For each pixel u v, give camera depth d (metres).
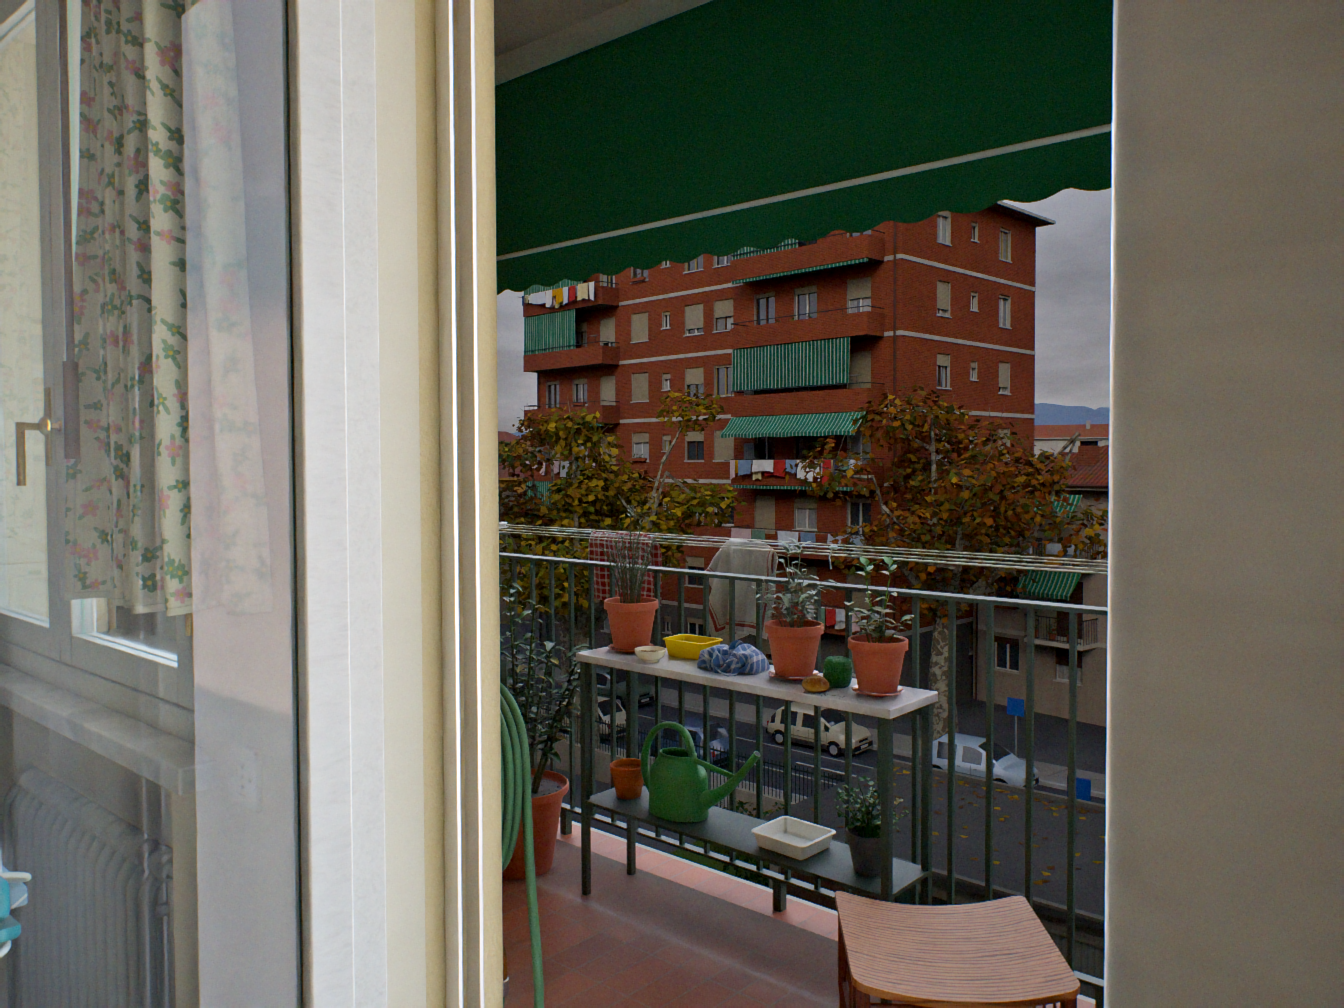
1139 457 0.065
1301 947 0.060
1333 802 0.058
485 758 1.419
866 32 2.747
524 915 3.017
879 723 2.801
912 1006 1.900
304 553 1.114
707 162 3.132
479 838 1.373
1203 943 0.063
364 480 1.215
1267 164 0.060
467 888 1.392
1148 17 0.064
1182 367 0.063
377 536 1.230
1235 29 0.061
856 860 2.576
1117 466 0.067
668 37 3.219
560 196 3.579
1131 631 0.066
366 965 1.229
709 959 2.746
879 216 2.730
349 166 1.193
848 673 2.632
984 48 2.529
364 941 1.226
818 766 2.942
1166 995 0.065
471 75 1.341
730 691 3.148
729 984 2.615
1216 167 0.062
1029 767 2.521
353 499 1.205
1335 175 0.058
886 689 2.512
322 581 1.129
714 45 3.096
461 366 1.371
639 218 3.333
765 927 2.932
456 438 1.333
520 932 2.908
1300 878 0.060
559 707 3.283
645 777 3.092
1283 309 0.059
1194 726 0.063
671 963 2.725
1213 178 0.062
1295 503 0.059
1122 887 0.067
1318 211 0.058
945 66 2.601
